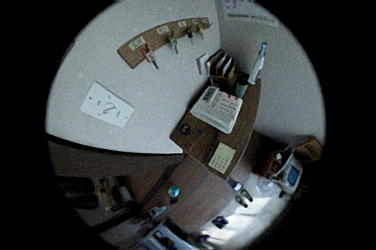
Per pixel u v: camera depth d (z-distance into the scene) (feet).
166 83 0.670
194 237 1.398
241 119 0.870
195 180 2.220
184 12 0.222
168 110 0.904
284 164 0.939
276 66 0.479
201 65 0.812
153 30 0.238
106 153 0.396
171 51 0.484
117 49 0.186
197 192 2.395
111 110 0.324
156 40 0.310
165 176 2.607
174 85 0.766
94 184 1.531
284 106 0.817
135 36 0.203
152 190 2.506
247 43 0.568
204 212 1.873
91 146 0.293
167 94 0.760
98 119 0.309
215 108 0.970
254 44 0.495
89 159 0.252
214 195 2.121
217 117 0.812
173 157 1.699
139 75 0.427
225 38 0.733
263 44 0.296
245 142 0.752
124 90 0.397
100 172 0.349
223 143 0.858
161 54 0.444
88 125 0.249
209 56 0.921
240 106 0.864
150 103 0.649
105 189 1.716
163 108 0.820
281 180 0.646
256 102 0.848
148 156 0.907
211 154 0.863
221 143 0.842
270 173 1.188
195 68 0.860
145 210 2.105
